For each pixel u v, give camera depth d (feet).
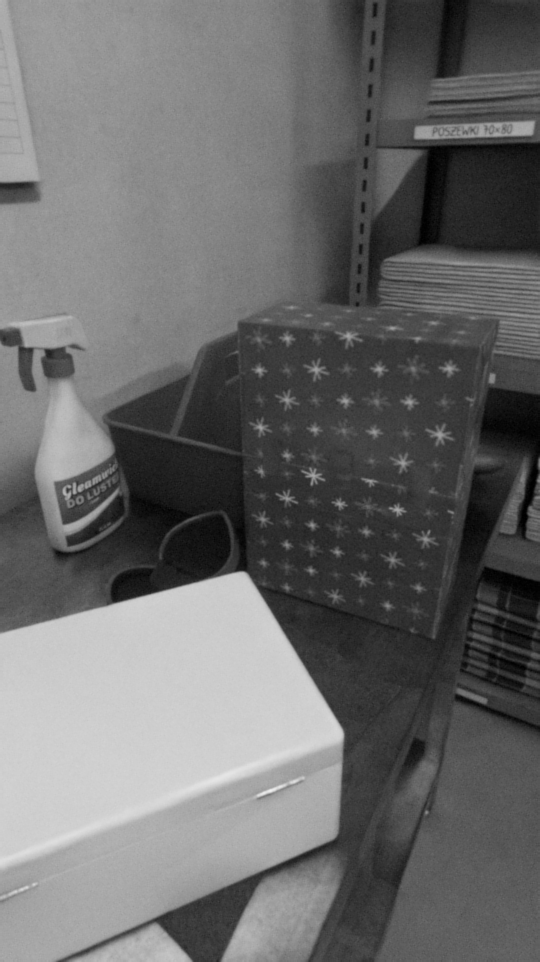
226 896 1.215
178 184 3.144
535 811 4.409
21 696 1.247
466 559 2.237
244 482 1.926
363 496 1.746
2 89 2.139
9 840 0.981
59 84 2.403
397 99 4.915
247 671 1.292
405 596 1.840
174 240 3.217
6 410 2.534
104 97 2.607
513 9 4.309
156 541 2.371
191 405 2.375
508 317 3.915
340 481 1.758
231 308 3.846
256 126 3.631
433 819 4.363
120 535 2.413
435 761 4.050
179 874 1.139
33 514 2.568
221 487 2.349
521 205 4.794
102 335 2.916
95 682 1.275
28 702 1.232
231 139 3.447
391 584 1.843
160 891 1.140
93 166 2.639
